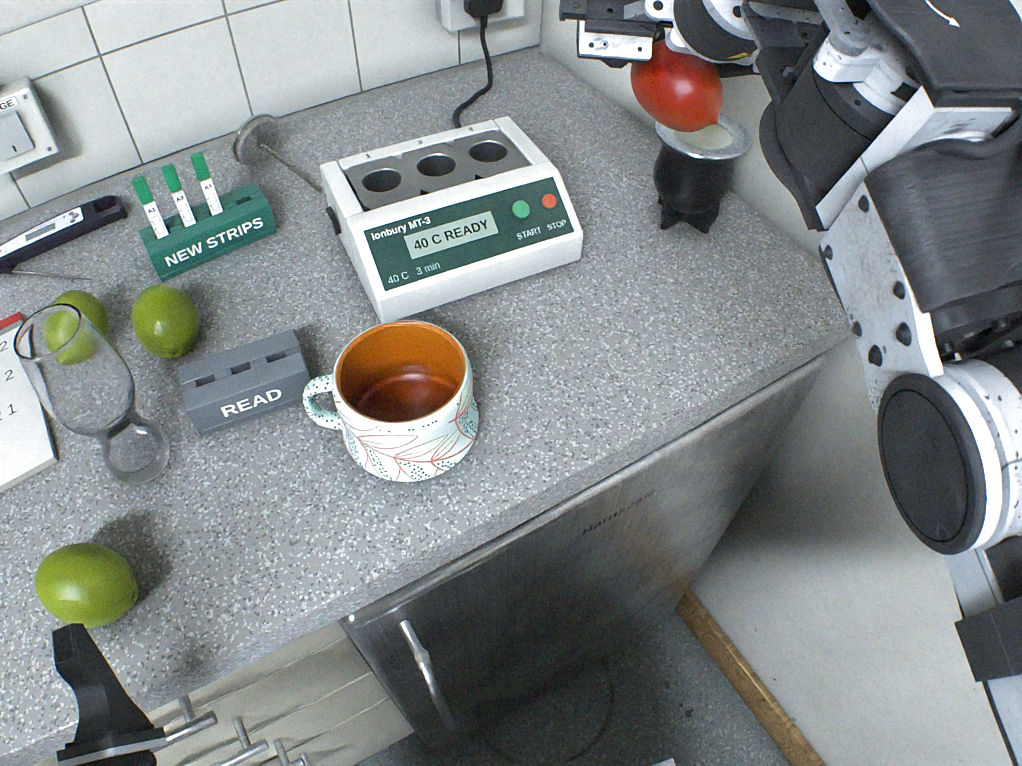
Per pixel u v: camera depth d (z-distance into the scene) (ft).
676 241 2.242
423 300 1.975
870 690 2.873
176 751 1.991
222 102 2.541
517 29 3.029
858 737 3.093
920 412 0.600
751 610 3.608
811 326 2.007
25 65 2.004
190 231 2.074
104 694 1.043
